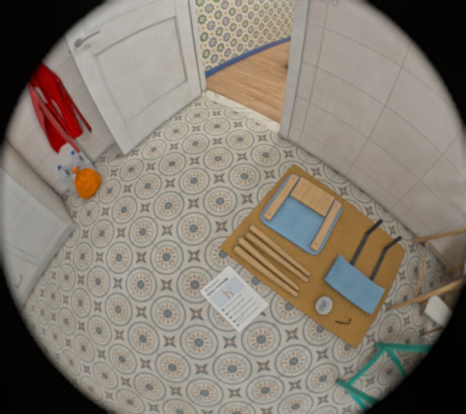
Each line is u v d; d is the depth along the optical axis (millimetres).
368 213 1245
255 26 1857
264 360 903
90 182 1285
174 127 1621
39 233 949
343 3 507
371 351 852
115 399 731
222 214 1277
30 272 945
